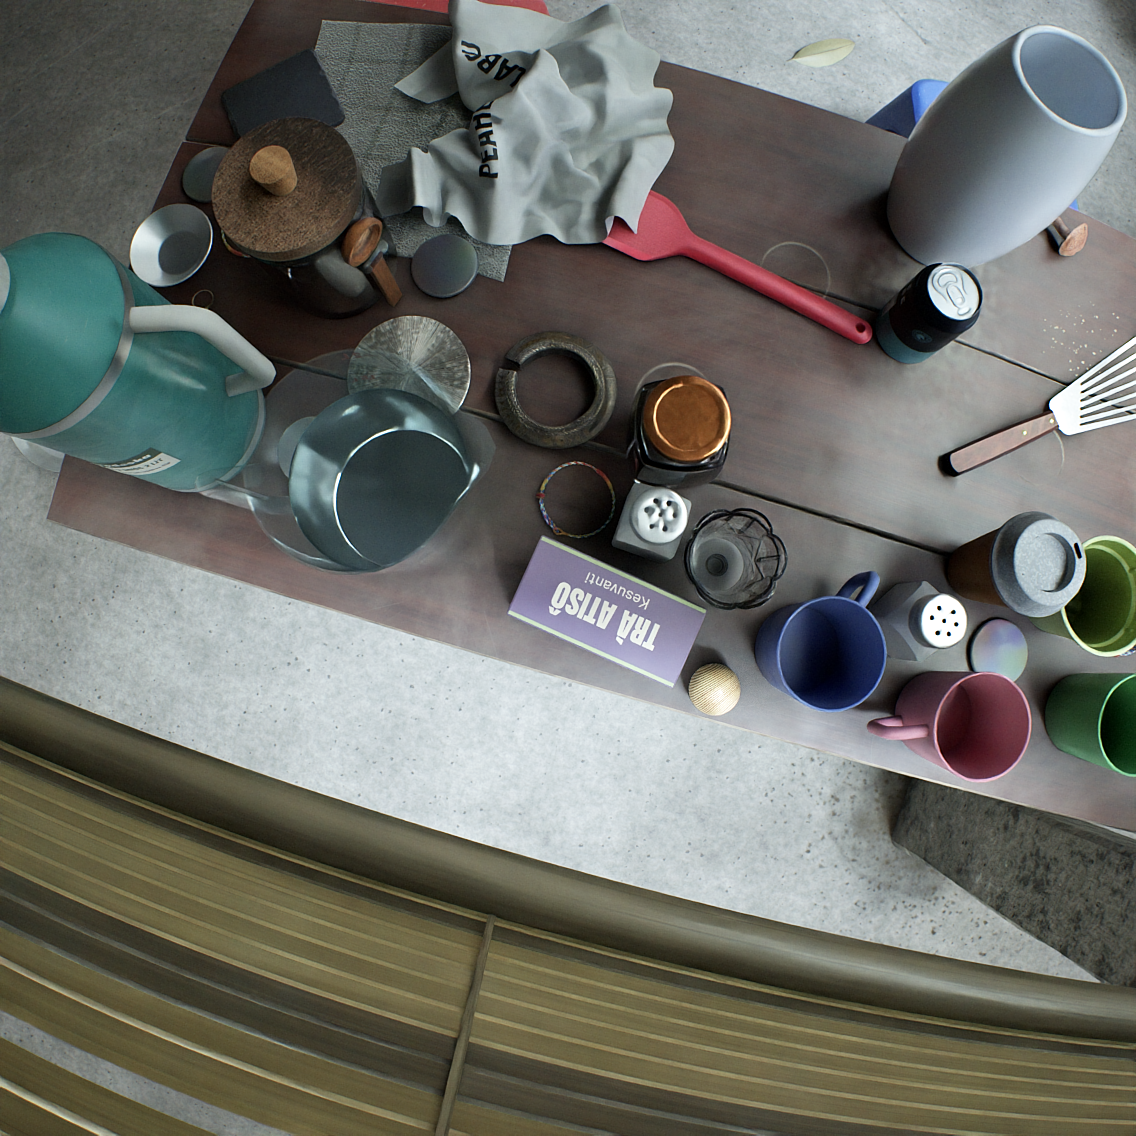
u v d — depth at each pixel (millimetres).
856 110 1318
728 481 669
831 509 669
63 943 189
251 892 266
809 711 664
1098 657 668
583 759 1276
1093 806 663
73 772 314
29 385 394
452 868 311
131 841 271
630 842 1272
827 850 1274
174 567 1280
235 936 233
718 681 625
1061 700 639
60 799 282
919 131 557
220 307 670
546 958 288
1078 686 626
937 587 668
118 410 452
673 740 1278
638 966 303
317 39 681
